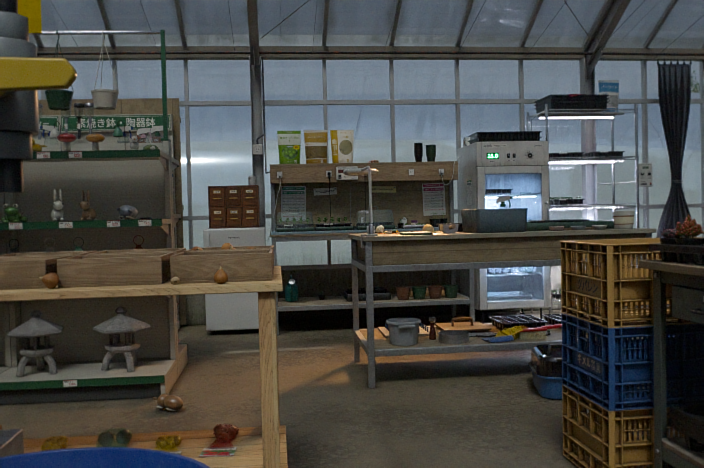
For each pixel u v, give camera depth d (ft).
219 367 14.045
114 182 12.994
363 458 8.546
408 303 18.113
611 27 19.184
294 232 17.728
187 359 14.571
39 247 12.870
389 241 12.039
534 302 18.556
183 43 19.442
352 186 19.856
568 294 8.188
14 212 11.661
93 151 11.736
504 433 9.364
